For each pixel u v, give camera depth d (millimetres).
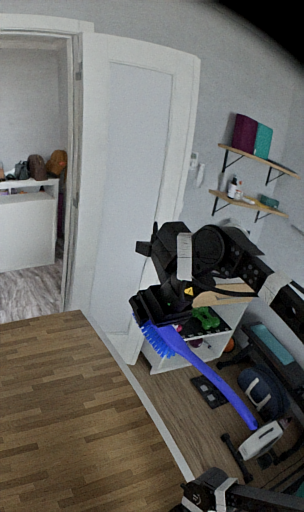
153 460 704
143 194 1205
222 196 1239
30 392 876
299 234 1231
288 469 1430
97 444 751
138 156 1056
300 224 1188
